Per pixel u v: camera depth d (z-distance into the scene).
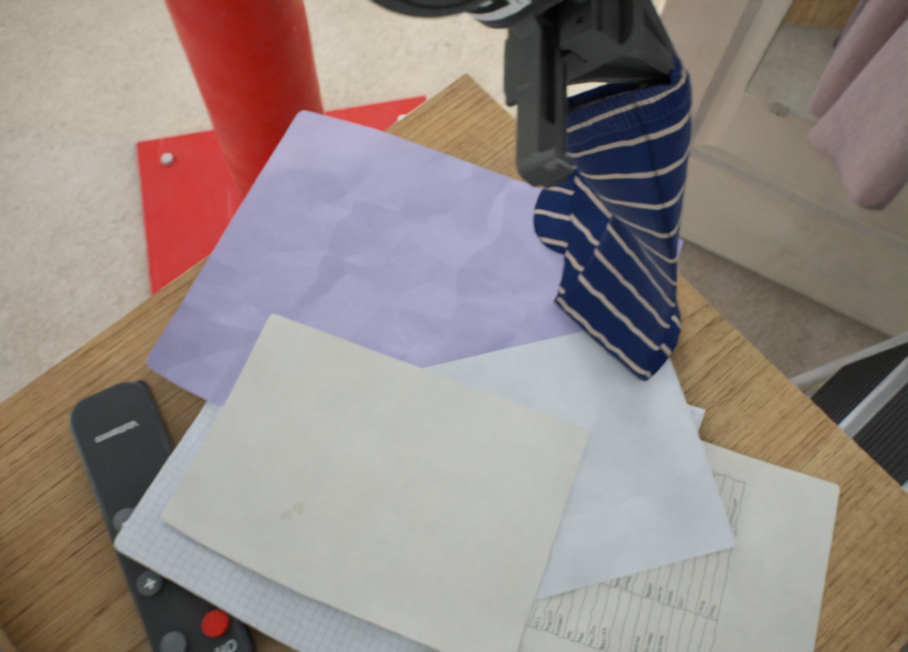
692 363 0.560
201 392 0.538
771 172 1.258
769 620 0.503
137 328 0.557
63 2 1.659
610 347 0.546
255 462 0.525
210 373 0.544
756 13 1.043
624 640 0.495
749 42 1.086
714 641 0.498
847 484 0.534
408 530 0.515
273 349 0.553
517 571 0.507
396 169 0.604
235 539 0.498
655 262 0.483
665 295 0.496
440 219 0.591
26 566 0.503
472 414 0.540
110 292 1.449
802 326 1.464
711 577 0.511
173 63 1.617
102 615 0.494
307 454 0.529
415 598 0.500
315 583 0.499
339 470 0.526
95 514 0.514
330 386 0.545
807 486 0.532
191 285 0.569
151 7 1.661
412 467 0.528
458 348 0.557
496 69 1.633
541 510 0.519
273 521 0.511
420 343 0.558
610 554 0.512
